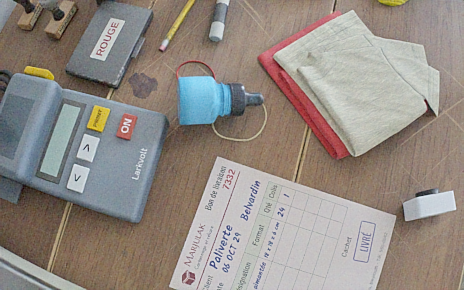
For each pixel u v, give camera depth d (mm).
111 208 372
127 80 445
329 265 376
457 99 429
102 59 436
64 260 383
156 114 402
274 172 408
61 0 488
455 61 446
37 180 374
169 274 378
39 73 396
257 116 427
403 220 388
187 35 461
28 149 364
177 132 424
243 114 428
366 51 430
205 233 389
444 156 408
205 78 391
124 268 380
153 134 395
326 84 416
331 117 408
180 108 377
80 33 468
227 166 409
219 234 388
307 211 393
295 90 421
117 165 384
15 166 356
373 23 463
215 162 411
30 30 474
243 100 395
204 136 422
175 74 445
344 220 389
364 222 388
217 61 449
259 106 431
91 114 395
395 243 381
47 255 384
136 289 374
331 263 376
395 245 380
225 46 455
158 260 383
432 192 361
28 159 364
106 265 381
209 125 425
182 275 376
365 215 390
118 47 440
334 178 404
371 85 416
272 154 414
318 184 403
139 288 374
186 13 465
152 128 397
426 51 450
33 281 273
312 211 393
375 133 391
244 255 381
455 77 439
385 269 373
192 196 402
